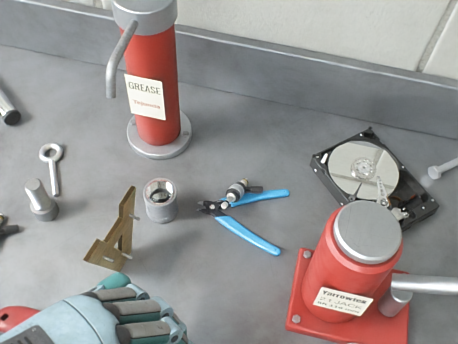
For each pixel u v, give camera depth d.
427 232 0.670
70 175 0.691
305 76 0.722
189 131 0.726
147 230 0.652
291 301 0.593
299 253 0.627
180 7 0.700
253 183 0.698
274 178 0.704
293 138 0.743
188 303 0.603
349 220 0.467
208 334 0.584
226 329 0.588
